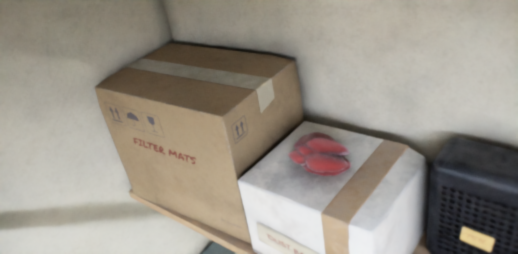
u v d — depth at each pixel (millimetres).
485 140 732
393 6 715
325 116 932
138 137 915
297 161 741
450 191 679
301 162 741
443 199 704
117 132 957
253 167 789
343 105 886
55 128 937
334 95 887
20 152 891
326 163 705
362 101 851
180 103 783
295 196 704
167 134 843
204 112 741
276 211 737
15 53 841
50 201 966
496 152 671
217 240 912
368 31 766
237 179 788
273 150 825
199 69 898
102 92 907
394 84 787
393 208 654
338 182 717
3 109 847
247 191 763
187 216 969
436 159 686
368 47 782
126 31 1018
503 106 685
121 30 1007
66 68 926
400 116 813
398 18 720
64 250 1021
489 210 651
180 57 975
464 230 699
